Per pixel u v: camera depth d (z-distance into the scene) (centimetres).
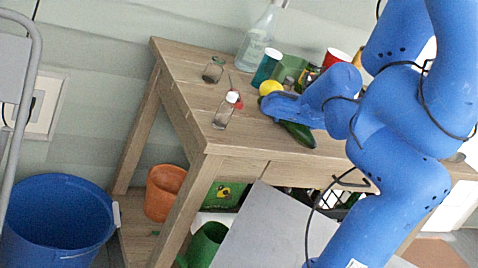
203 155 101.7
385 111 70.4
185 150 112.0
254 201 99.3
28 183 136.5
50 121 140.2
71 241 149.9
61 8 121.8
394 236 74.3
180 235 111.5
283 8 147.3
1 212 103.4
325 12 153.3
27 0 117.7
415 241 241.8
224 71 131.5
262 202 100.2
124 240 136.2
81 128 143.8
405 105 67.6
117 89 141.2
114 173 151.5
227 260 81.2
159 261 113.9
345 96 88.8
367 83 179.4
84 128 144.2
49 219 147.0
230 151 98.0
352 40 164.9
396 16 71.2
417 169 70.5
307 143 109.6
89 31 127.5
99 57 133.2
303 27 153.9
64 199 145.3
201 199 107.3
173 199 140.7
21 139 103.8
